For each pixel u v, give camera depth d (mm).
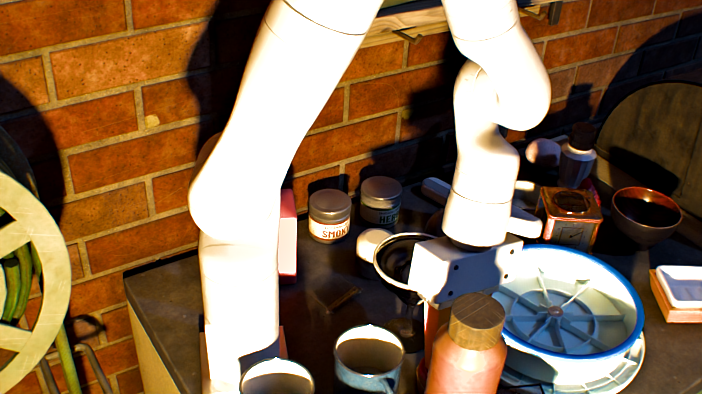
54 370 1136
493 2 666
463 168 796
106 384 962
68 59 887
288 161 718
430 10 919
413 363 983
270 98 669
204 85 1019
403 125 1281
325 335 1018
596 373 943
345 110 1194
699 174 1271
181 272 1108
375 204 1194
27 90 877
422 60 1221
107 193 1024
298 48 637
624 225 1173
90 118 947
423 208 1280
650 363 999
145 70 956
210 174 720
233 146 701
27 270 783
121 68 935
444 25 1161
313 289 1094
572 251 1089
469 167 788
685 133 1284
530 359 936
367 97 1199
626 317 1030
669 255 1206
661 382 970
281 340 985
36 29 843
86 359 1162
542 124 1505
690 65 1724
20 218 721
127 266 1115
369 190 1202
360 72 1162
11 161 836
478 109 773
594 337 1008
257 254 817
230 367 899
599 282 1082
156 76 970
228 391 907
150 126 1005
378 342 938
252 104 678
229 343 873
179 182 1082
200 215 746
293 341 1005
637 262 1186
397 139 1297
